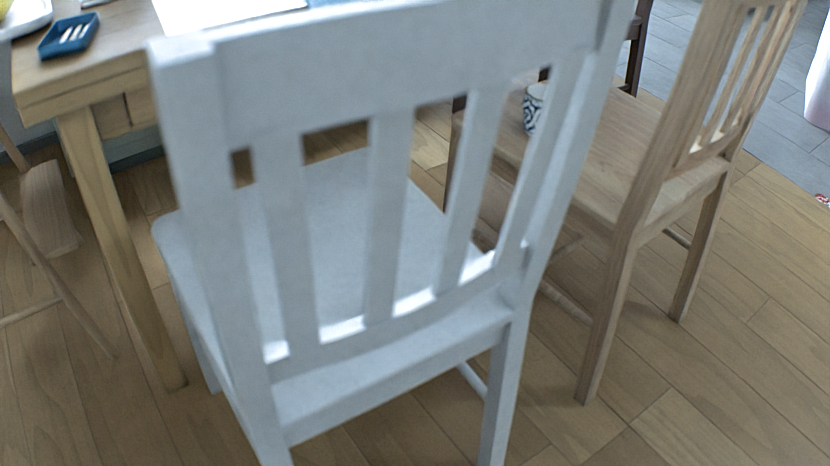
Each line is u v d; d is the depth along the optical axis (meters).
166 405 1.156
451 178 1.244
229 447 1.091
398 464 1.077
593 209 0.951
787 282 1.440
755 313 1.358
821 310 1.354
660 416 1.144
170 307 1.366
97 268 1.458
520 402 1.185
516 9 0.408
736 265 1.495
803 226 1.629
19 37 0.802
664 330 1.326
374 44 0.365
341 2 0.853
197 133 0.339
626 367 1.247
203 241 0.400
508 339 0.814
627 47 2.616
